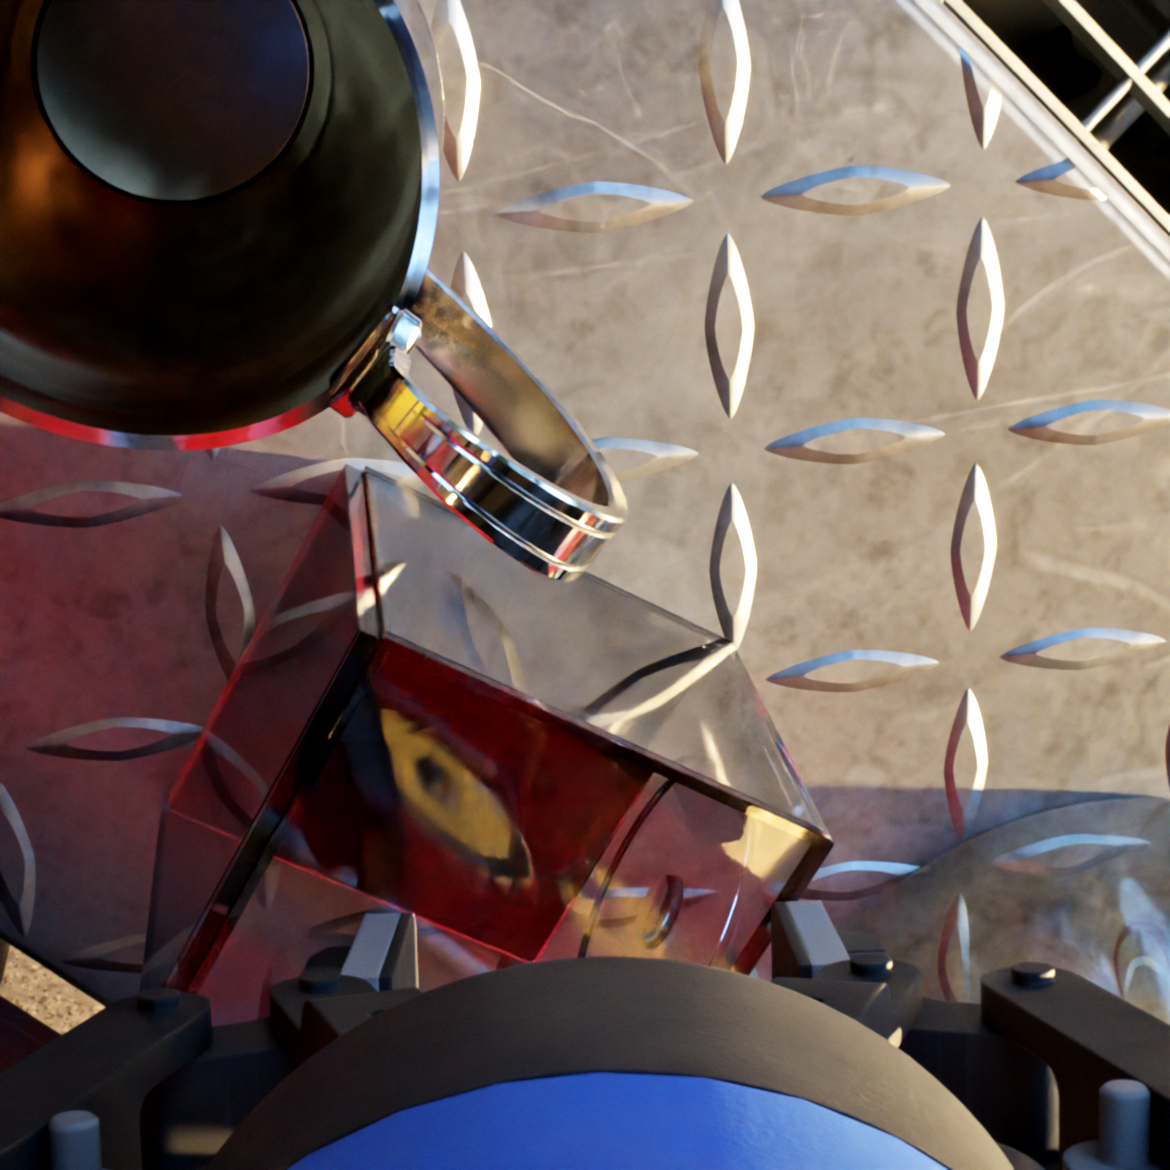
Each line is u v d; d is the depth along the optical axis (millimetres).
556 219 345
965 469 371
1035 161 352
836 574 375
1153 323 365
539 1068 130
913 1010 235
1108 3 1255
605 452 361
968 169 351
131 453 350
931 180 351
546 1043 135
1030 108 363
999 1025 231
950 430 368
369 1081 139
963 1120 149
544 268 348
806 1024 148
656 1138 117
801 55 340
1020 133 350
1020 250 357
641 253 349
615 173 343
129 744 370
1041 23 1255
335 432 353
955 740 391
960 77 345
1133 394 370
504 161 340
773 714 384
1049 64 1226
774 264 352
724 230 349
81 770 370
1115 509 378
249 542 359
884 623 380
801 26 338
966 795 396
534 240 346
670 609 374
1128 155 1248
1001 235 356
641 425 360
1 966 383
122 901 381
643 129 341
